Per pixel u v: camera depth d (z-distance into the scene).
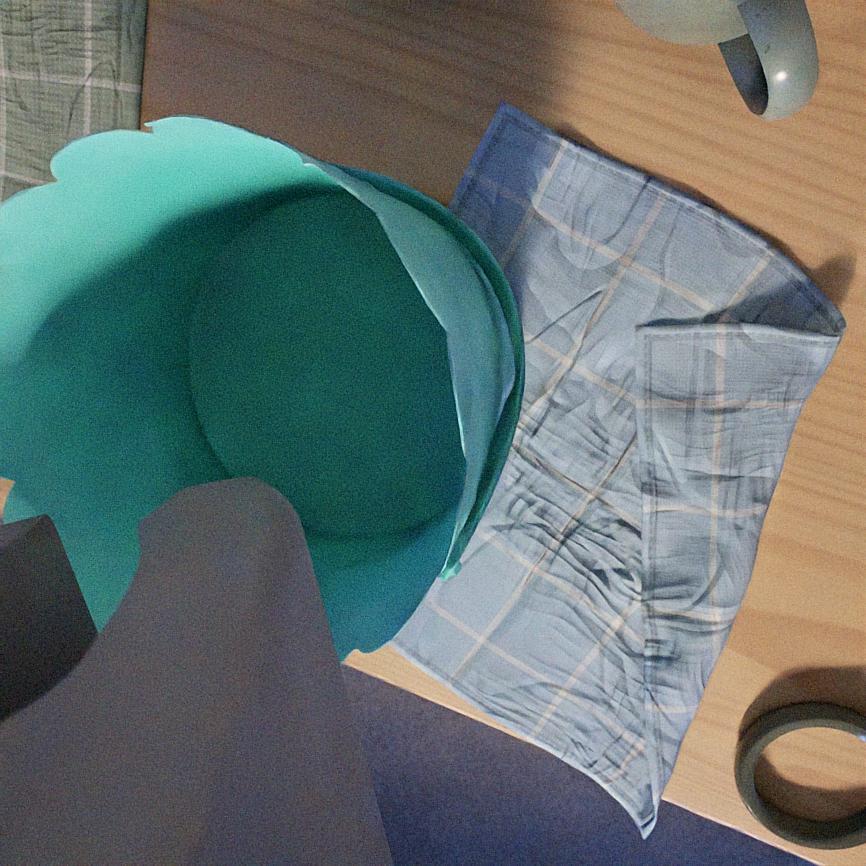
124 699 0.068
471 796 1.379
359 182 0.258
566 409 0.355
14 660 0.115
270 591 0.083
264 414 0.382
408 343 0.354
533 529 0.372
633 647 0.376
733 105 0.311
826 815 0.377
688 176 0.321
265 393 0.380
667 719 0.362
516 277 0.345
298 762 0.080
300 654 0.088
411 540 0.353
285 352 0.373
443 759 1.373
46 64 0.371
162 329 0.368
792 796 0.378
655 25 0.264
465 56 0.329
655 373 0.341
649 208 0.324
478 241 0.322
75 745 0.064
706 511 0.345
